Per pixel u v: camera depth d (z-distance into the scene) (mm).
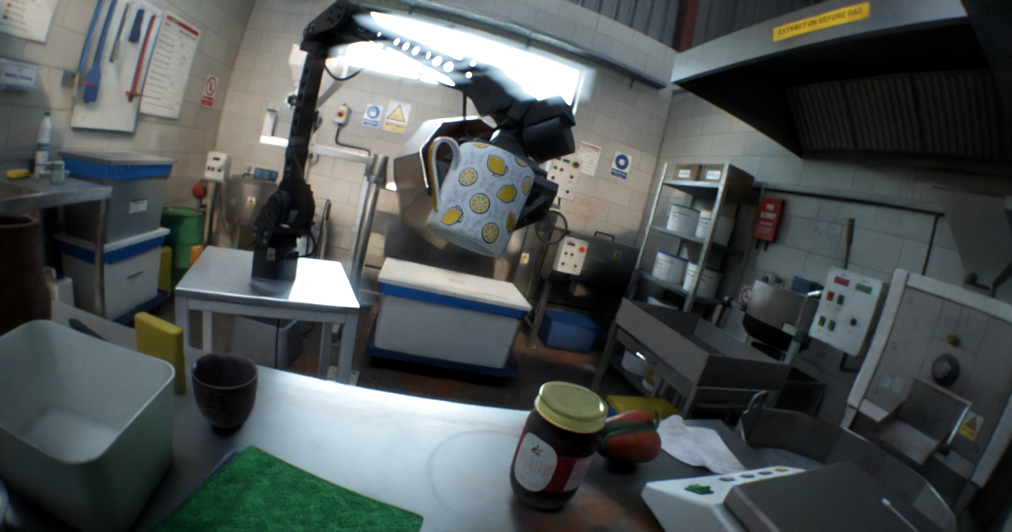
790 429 921
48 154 1032
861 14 686
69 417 224
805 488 286
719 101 1786
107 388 243
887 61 1105
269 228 686
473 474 405
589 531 348
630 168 3655
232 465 287
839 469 325
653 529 361
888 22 602
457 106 3209
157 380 259
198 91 2302
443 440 453
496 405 2229
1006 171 720
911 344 796
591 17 3220
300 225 754
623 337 1801
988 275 589
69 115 1107
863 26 688
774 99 1853
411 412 493
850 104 1429
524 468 363
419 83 3096
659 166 3646
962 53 709
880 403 857
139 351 336
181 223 2174
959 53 723
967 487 469
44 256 1094
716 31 3614
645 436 454
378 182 1816
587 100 3413
